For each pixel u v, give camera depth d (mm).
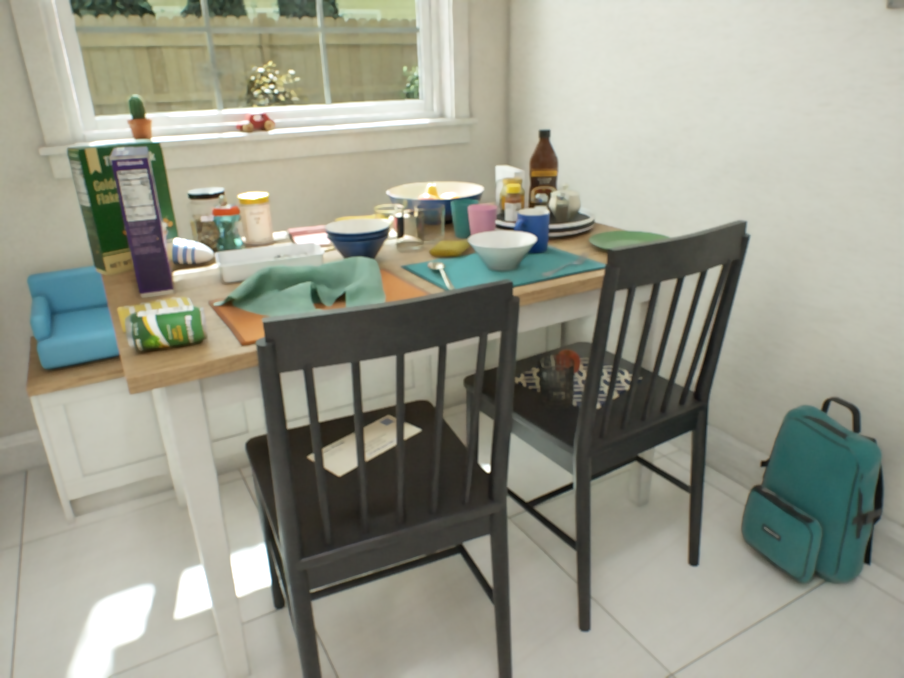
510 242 1551
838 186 1542
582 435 1313
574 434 1389
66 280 1929
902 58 1371
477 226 1687
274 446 940
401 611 1544
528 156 2568
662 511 1861
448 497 1197
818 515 1541
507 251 1431
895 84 1393
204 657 1437
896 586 1574
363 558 1113
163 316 1089
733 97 1734
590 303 1527
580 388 1577
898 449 1547
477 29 2448
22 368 2057
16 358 2040
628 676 1363
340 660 1420
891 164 1432
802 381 1730
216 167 2152
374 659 1420
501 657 1292
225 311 1278
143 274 1362
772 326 1774
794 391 1757
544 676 1369
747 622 1486
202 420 1146
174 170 2093
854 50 1450
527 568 1664
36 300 1855
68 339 1764
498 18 2476
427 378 2338
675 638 1451
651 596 1567
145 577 1672
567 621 1502
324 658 1426
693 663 1388
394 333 924
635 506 1886
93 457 1853
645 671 1373
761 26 1626
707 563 1664
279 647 1456
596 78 2158
